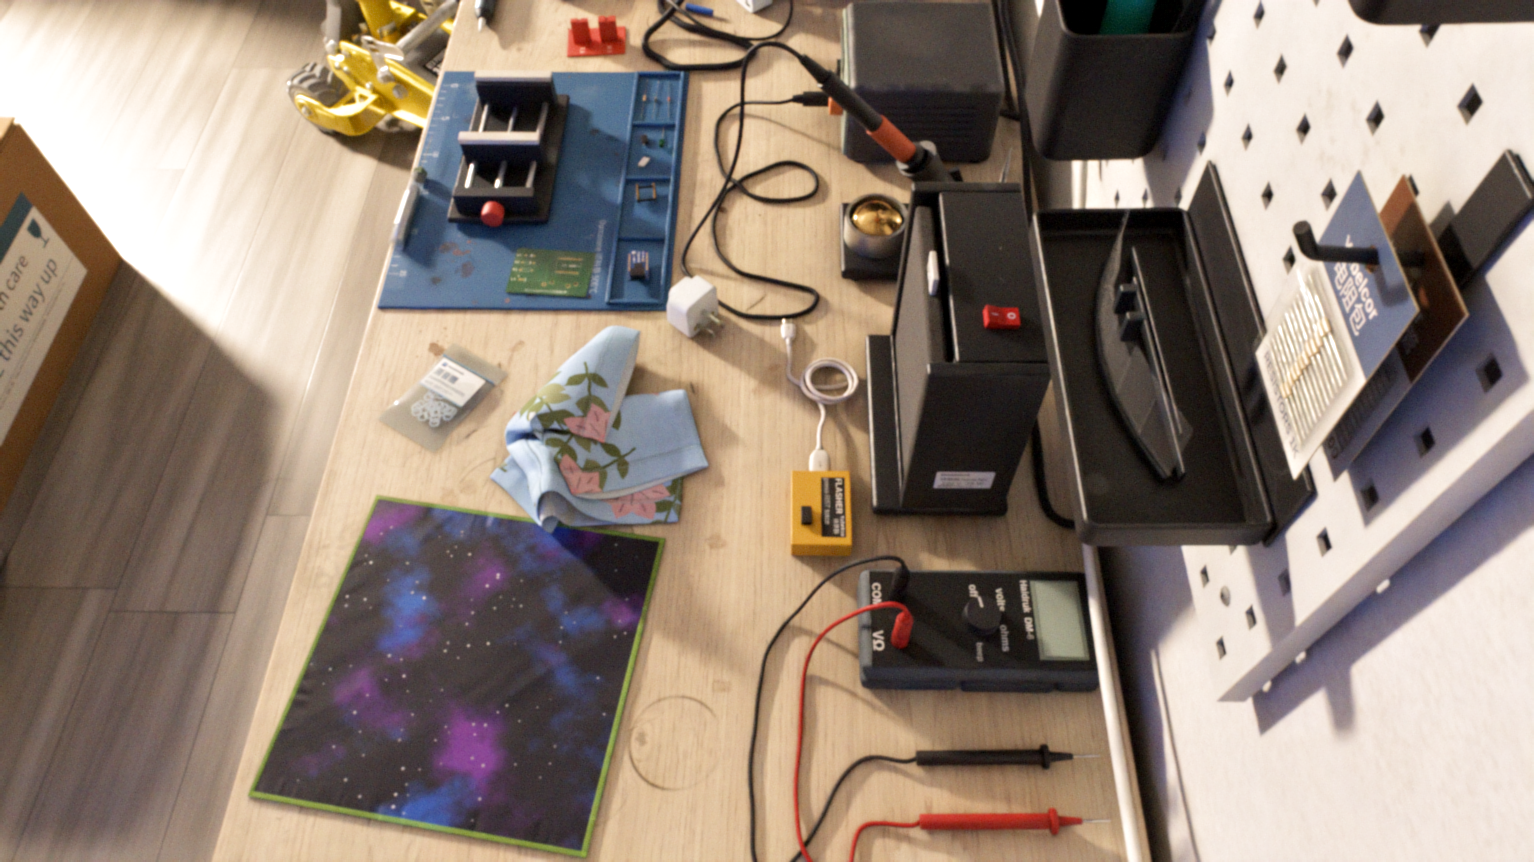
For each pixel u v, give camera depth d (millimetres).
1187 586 634
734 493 792
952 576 715
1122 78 584
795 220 947
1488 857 362
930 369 628
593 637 727
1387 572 408
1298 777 496
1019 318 648
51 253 1755
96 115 2165
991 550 765
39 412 1731
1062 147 626
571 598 743
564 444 779
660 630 732
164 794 1413
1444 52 358
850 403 837
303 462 1700
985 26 953
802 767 680
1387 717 424
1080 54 572
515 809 664
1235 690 524
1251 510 488
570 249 926
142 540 1624
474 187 927
